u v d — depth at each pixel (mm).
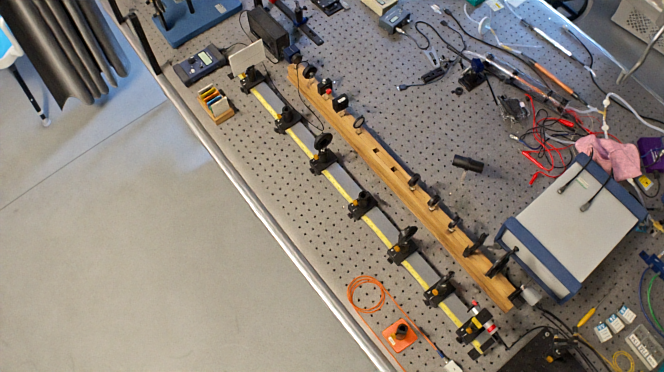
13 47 2342
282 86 1626
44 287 2270
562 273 1218
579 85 1609
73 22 2373
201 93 1568
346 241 1388
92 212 2445
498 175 1466
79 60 2386
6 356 2117
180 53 1705
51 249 2358
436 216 1364
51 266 2318
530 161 1485
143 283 2278
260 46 1508
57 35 2196
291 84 1629
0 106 2773
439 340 1262
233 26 1753
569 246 1257
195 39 1731
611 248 1251
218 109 1527
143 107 2723
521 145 1510
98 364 2109
